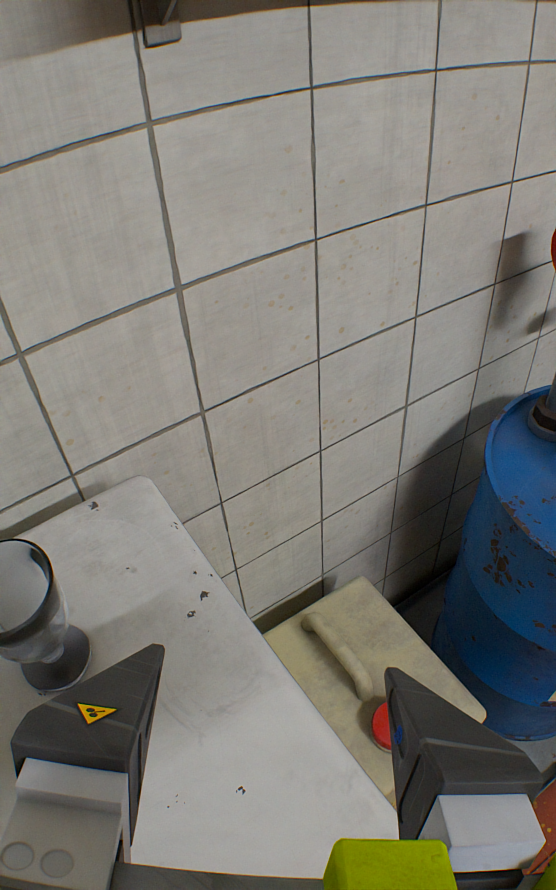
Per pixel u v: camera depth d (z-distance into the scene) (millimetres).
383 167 559
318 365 692
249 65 417
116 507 436
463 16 483
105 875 99
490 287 789
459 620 1001
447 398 904
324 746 318
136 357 541
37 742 116
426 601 1314
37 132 365
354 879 97
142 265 485
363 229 598
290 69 438
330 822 290
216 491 728
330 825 289
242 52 407
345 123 502
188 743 321
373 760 758
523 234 756
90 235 440
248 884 106
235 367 621
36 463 546
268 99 447
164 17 347
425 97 528
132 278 487
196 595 385
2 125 347
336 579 1068
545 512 751
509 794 127
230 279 547
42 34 322
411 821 137
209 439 665
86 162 400
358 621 898
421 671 840
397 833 285
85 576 397
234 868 275
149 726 152
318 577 1023
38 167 382
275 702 336
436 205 633
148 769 311
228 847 283
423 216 633
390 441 885
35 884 94
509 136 623
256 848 282
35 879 94
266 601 971
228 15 380
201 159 451
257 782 306
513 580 790
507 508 743
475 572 892
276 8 395
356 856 102
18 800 110
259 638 367
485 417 1016
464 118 571
